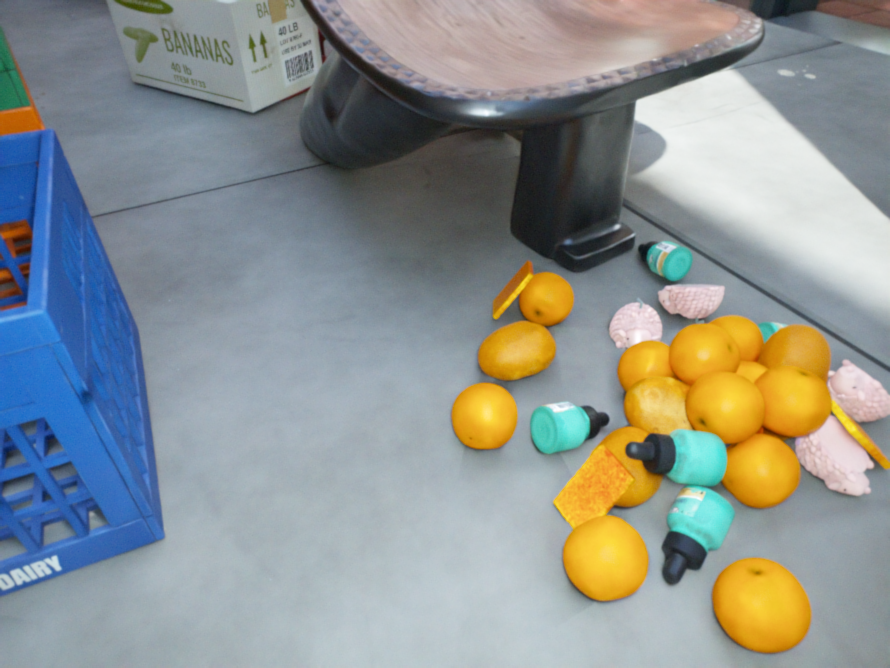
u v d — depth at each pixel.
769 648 0.485
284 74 1.440
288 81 1.458
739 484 0.592
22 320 0.408
